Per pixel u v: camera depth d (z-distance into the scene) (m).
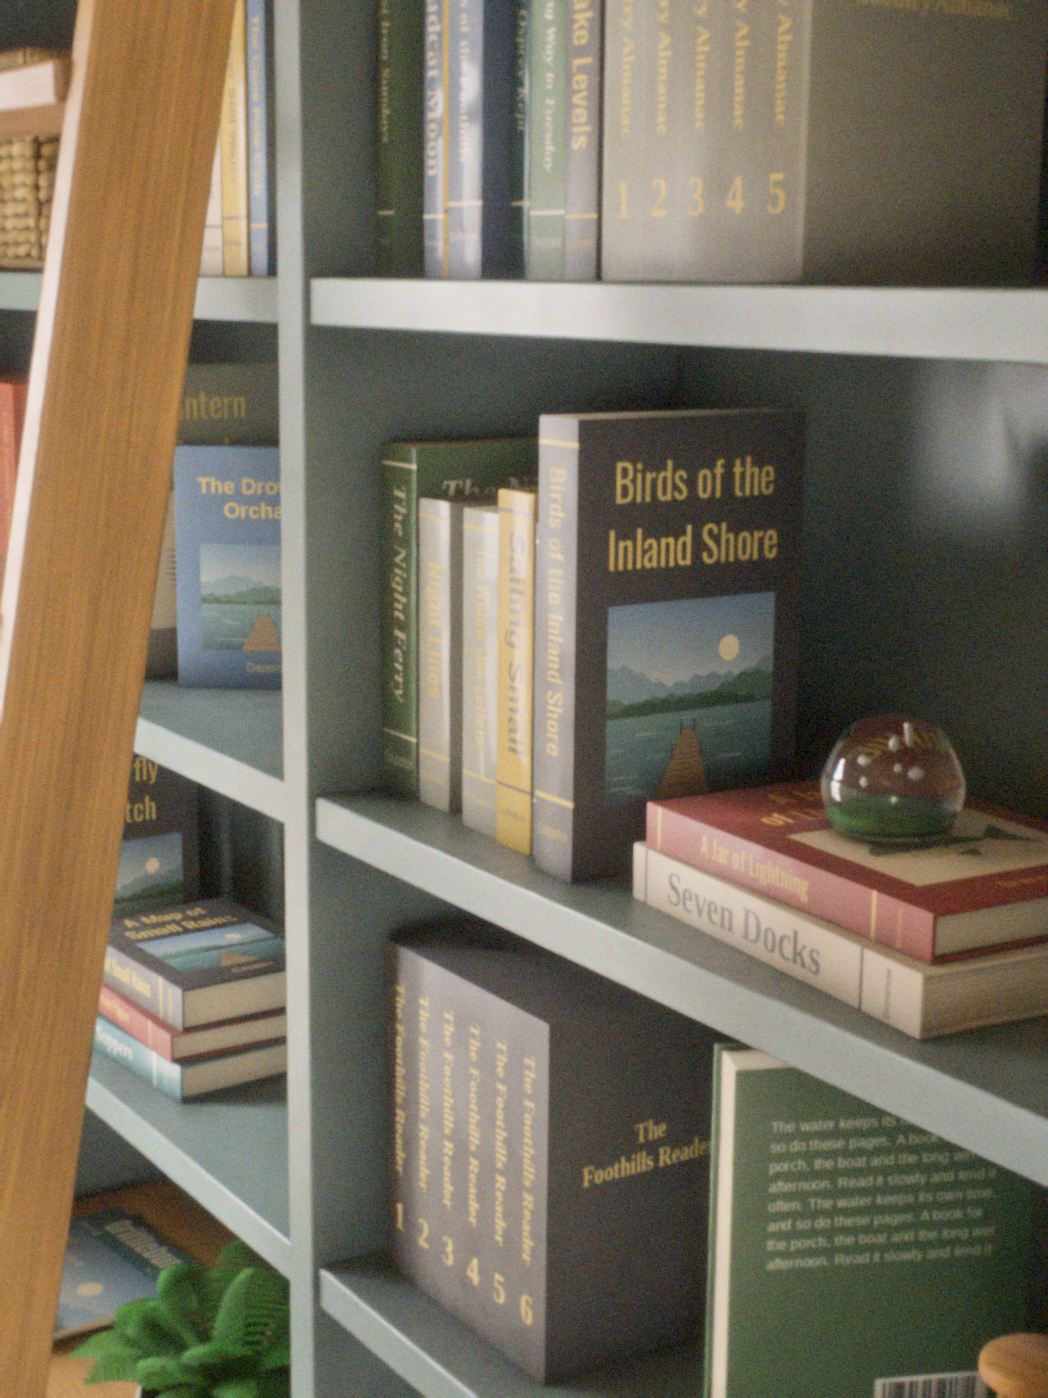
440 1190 1.334
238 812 2.102
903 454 1.265
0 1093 1.102
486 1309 1.300
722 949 1.040
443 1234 1.336
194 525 1.654
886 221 0.986
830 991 0.974
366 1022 1.389
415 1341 1.304
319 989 1.365
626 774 1.156
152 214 1.067
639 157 1.057
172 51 1.058
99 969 1.121
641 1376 1.265
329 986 1.368
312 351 1.285
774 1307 1.144
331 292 1.253
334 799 1.328
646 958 1.051
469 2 1.156
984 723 1.231
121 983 1.759
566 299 1.052
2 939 1.089
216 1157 1.571
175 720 1.556
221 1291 1.692
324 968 1.364
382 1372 1.444
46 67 1.059
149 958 1.741
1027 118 1.024
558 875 1.157
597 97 1.090
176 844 1.936
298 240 1.271
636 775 1.160
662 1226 1.282
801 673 1.363
